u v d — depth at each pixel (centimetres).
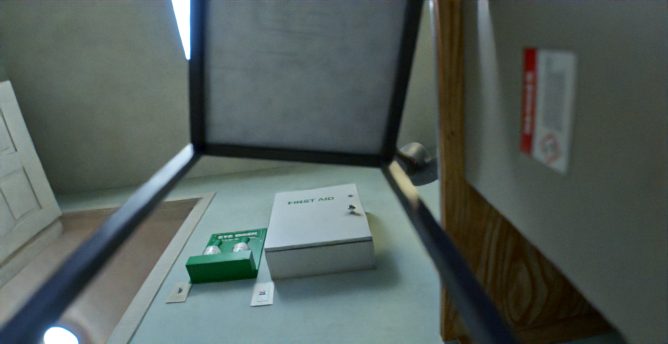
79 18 199.6
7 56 206.8
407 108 223.1
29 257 177.9
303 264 120.9
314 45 60.5
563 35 34.1
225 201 194.4
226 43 60.2
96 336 302.3
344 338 94.8
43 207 189.9
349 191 152.3
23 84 214.1
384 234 142.1
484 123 56.8
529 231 47.4
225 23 59.0
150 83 215.7
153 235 258.6
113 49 207.3
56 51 206.7
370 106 64.7
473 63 57.0
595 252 34.0
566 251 39.2
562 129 37.1
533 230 46.3
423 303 103.3
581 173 35.1
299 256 119.6
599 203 32.8
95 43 205.6
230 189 210.3
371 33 59.8
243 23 59.0
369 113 65.2
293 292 116.0
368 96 64.0
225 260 124.7
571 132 35.7
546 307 84.2
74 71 211.8
